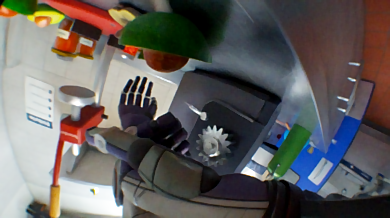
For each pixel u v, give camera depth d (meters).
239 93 0.214
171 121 0.105
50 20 0.092
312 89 0.091
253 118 0.186
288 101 0.169
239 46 0.093
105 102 0.501
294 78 0.091
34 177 0.353
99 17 0.097
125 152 0.060
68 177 0.322
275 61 0.085
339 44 0.123
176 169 0.058
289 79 0.100
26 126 0.276
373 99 0.626
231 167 0.190
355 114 0.632
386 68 0.322
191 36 0.071
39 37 0.197
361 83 0.599
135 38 0.053
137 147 0.060
